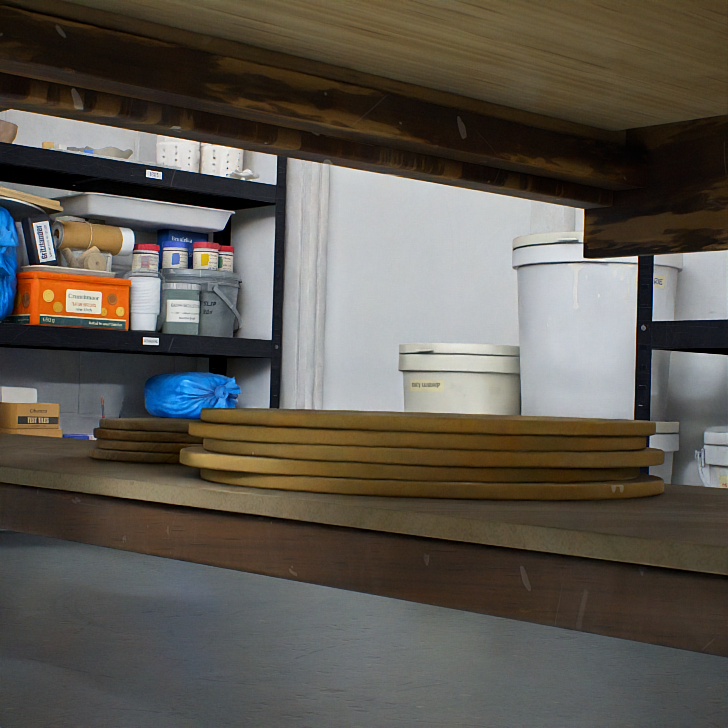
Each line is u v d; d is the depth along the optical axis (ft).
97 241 12.826
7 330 11.728
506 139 2.109
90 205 12.788
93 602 9.155
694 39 1.710
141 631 8.098
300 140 1.928
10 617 8.458
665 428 9.548
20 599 9.192
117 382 14.192
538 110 2.150
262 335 14.034
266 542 2.582
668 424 9.575
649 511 2.433
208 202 14.294
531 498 2.619
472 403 10.214
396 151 2.048
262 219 14.108
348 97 1.898
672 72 1.881
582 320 9.477
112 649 7.506
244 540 2.630
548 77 1.931
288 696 6.459
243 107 1.784
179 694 6.433
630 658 7.691
